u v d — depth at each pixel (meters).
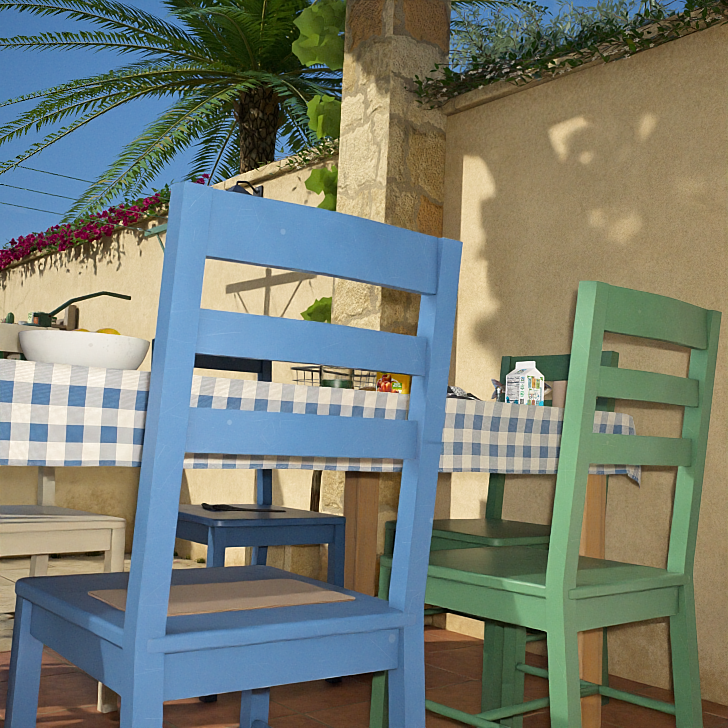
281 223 1.052
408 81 3.434
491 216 3.328
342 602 1.242
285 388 1.479
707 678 2.526
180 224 0.981
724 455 2.547
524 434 1.851
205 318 1.016
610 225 2.916
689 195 2.706
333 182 3.619
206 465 1.389
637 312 1.532
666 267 2.744
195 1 9.952
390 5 3.417
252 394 1.439
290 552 3.409
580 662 2.008
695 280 2.665
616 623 1.559
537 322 3.114
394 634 1.196
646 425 2.748
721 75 2.660
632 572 1.679
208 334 1.016
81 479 4.781
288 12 9.535
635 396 1.543
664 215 2.766
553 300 3.068
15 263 7.342
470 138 3.450
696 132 2.707
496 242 3.296
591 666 2.024
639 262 2.819
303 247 1.065
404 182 3.401
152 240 5.501
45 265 6.896
